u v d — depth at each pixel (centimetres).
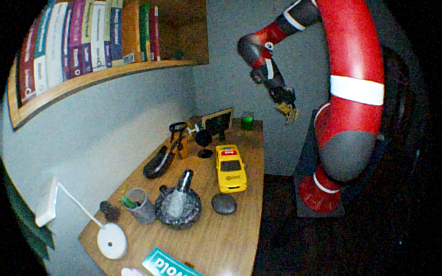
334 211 33.6
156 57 39.6
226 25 78.1
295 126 103.2
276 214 101.9
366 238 41.7
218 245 28.9
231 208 37.0
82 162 30.8
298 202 42.0
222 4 68.4
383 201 59.9
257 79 45.1
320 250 59.6
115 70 23.3
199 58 77.7
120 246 22.8
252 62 42.4
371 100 8.9
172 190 38.5
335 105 15.2
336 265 39.6
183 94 96.7
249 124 84.5
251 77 95.0
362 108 10.4
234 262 24.2
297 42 69.7
